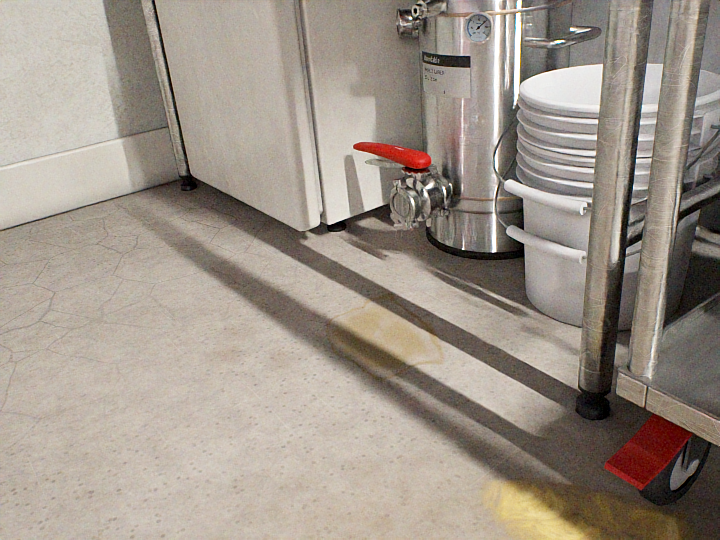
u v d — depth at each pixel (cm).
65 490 76.6
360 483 73.6
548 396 84.0
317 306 109.1
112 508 73.5
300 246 130.5
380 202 135.1
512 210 113.9
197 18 130.1
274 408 86.5
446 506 69.7
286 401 87.6
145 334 105.9
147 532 70.1
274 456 78.6
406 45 126.5
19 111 148.2
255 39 114.9
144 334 105.9
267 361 96.2
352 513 69.9
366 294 111.2
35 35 145.3
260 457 78.6
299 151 119.7
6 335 109.4
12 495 76.6
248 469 77.0
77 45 150.9
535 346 93.8
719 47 110.5
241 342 101.3
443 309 104.8
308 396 88.1
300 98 116.4
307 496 72.6
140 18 157.1
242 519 70.5
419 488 72.2
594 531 65.1
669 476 63.5
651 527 64.9
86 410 89.6
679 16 47.0
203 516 71.3
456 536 66.2
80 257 134.9
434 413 82.9
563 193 88.6
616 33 60.3
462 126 109.2
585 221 88.7
